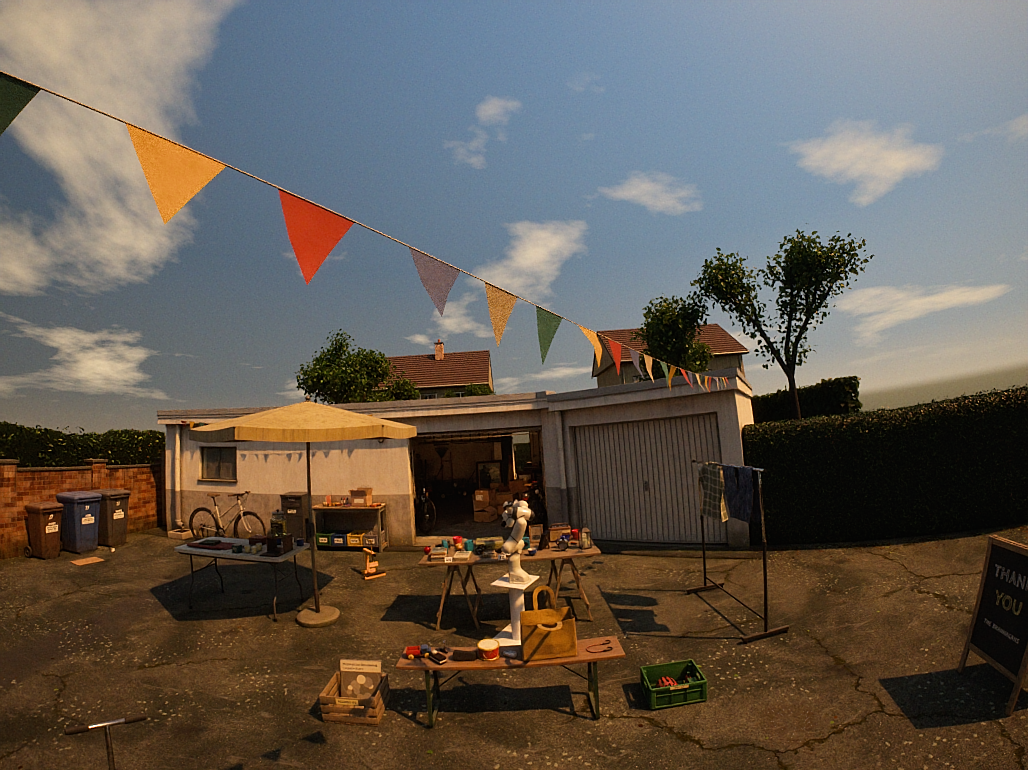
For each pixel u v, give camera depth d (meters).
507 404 7.071
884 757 1.149
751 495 2.992
